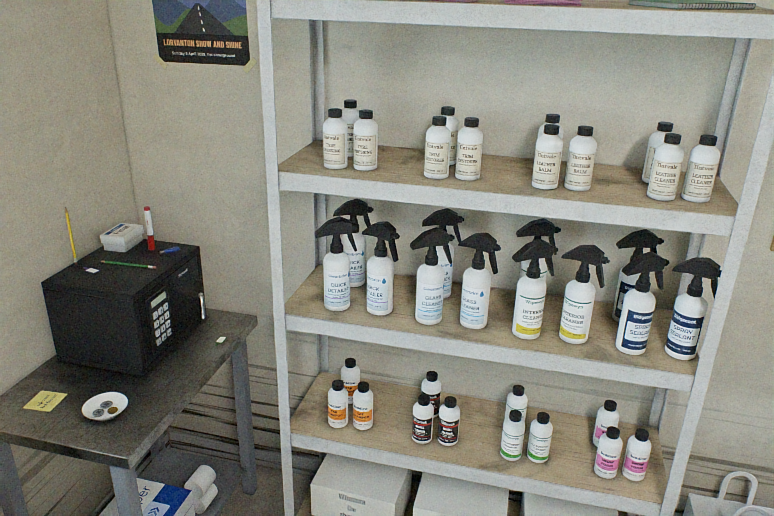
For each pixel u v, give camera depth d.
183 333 1.969
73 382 1.760
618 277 1.867
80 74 1.861
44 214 1.791
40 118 1.735
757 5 1.526
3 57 1.596
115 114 2.032
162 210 2.172
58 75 1.779
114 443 1.542
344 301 1.785
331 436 1.925
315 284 1.941
